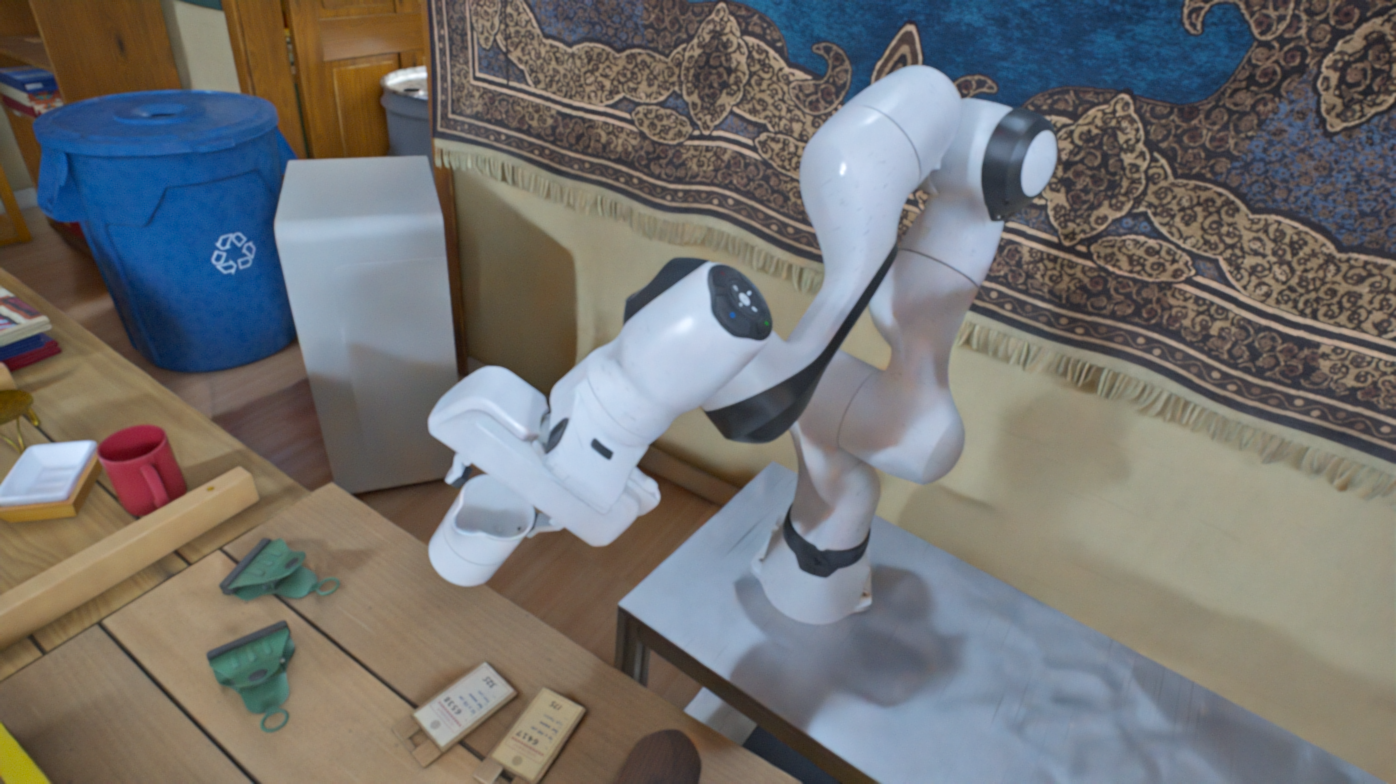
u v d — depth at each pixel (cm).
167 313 230.5
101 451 88.3
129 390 112.4
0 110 317.9
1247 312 123.7
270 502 96.7
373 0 284.5
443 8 189.7
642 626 98.0
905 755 85.1
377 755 66.7
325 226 161.1
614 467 54.7
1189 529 151.3
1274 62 106.4
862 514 90.8
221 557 83.3
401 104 271.4
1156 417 144.9
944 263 81.2
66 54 238.3
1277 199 114.2
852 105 67.8
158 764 62.9
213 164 212.6
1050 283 139.6
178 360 241.8
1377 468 124.3
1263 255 118.7
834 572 96.0
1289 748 90.5
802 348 64.3
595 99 176.2
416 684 73.4
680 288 52.6
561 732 70.5
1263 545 144.3
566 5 169.0
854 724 87.9
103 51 247.5
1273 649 152.7
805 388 62.4
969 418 167.7
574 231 205.9
